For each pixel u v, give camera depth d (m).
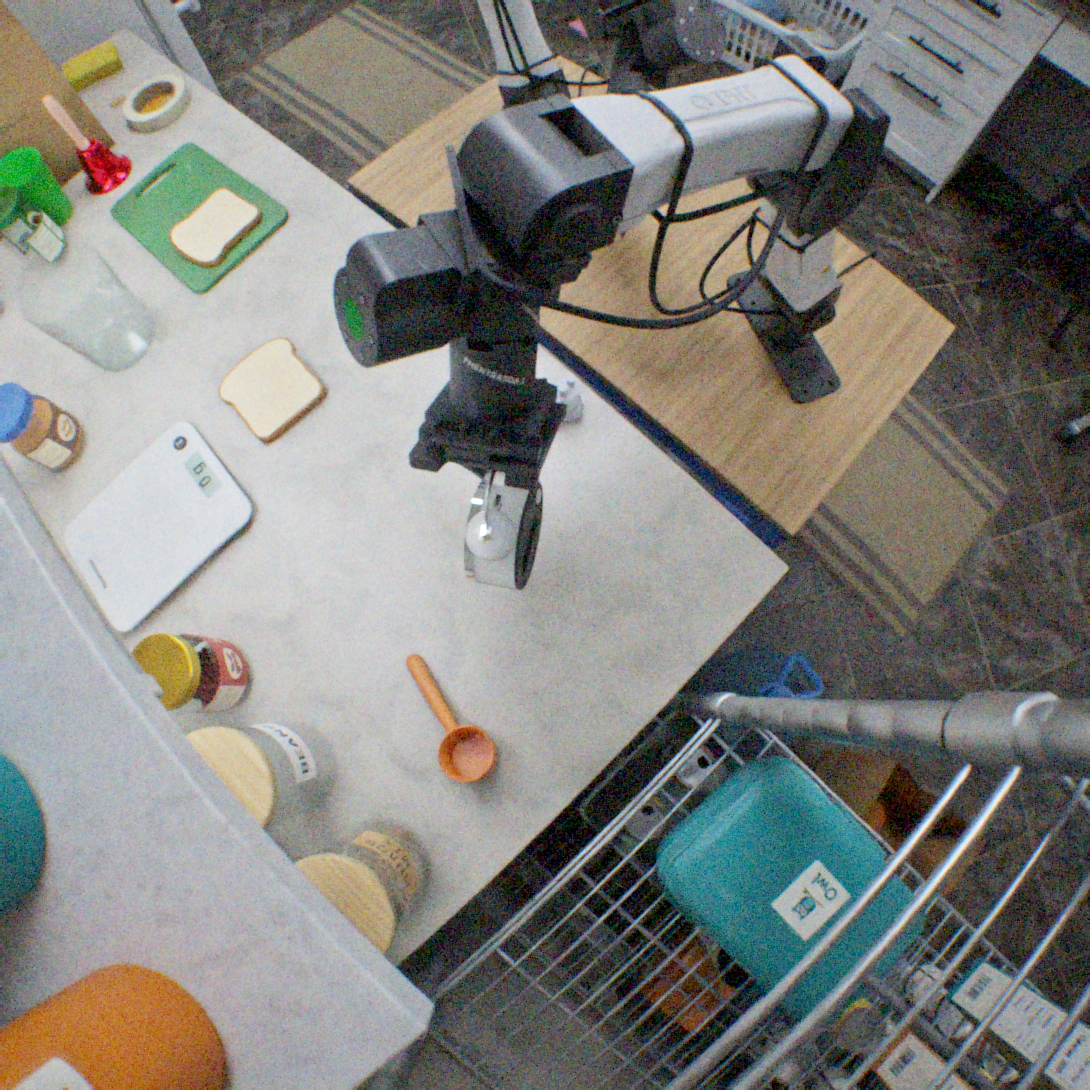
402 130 1.929
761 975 0.452
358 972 0.185
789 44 0.338
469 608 0.673
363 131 1.933
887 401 0.764
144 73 0.877
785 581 1.593
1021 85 1.490
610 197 0.299
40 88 0.703
